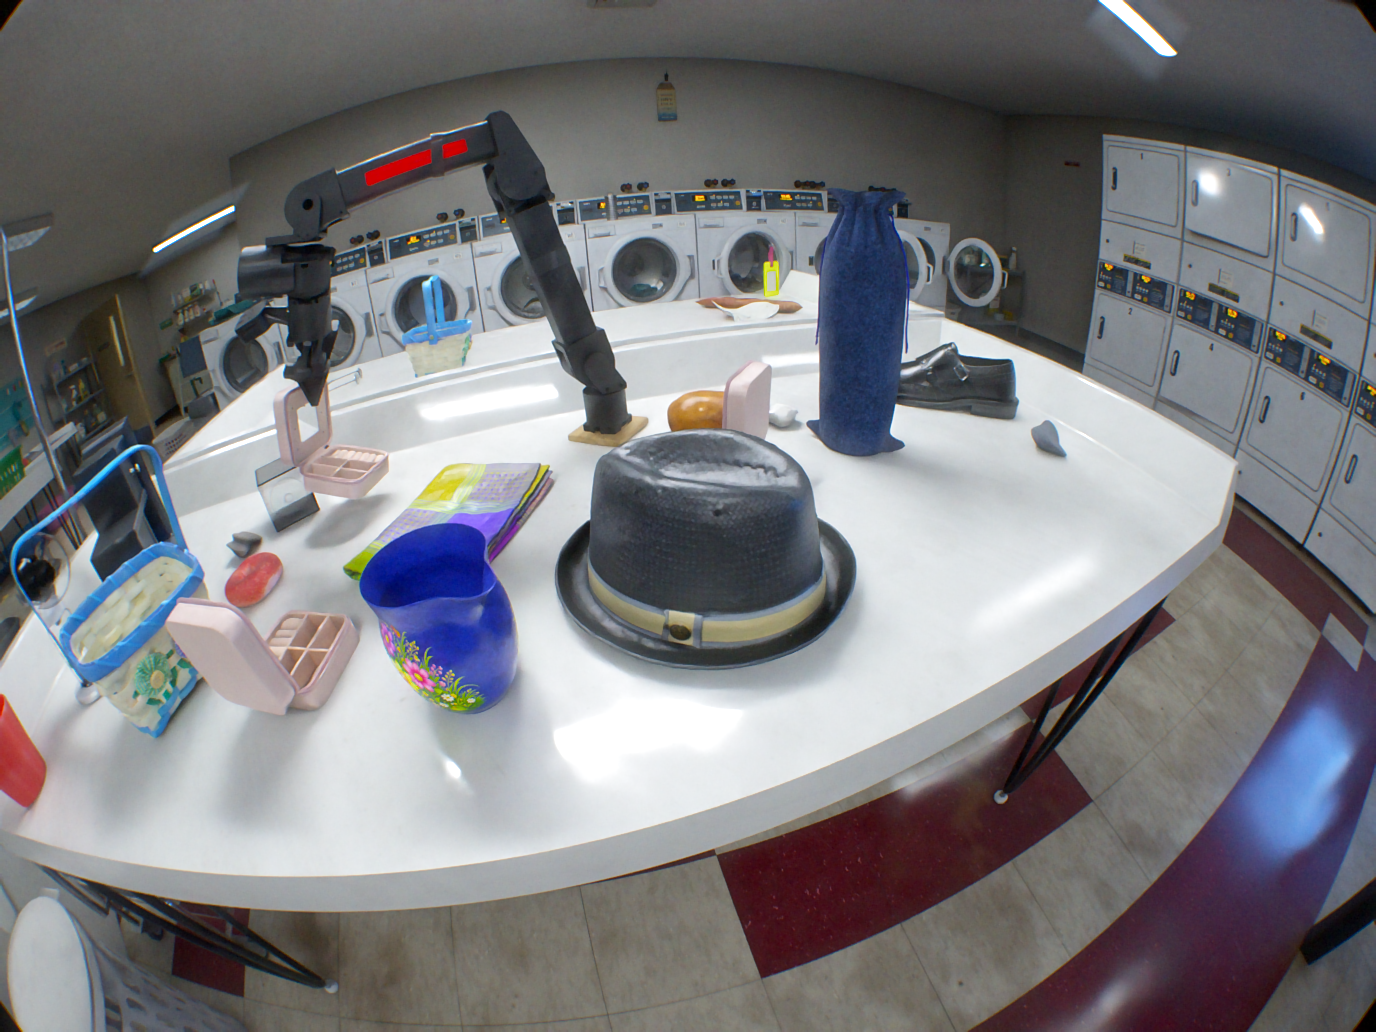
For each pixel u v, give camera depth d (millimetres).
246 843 238
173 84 937
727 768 320
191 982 471
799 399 848
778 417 742
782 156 3677
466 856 264
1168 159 1699
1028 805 969
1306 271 1064
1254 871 531
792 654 401
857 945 782
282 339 2590
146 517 527
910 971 709
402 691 378
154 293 4593
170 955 501
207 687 358
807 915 857
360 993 639
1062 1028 485
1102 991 515
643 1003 713
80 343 3154
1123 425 644
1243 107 1075
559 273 605
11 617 1107
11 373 1910
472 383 810
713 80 3216
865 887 891
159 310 4763
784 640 412
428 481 686
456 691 321
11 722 162
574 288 625
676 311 1509
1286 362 1393
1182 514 507
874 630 414
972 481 604
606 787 311
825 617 428
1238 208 1351
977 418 770
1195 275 1867
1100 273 2619
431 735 343
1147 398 2518
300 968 579
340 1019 568
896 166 3896
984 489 587
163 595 381
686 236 3029
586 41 2502
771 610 401
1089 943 626
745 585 390
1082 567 449
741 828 320
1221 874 588
